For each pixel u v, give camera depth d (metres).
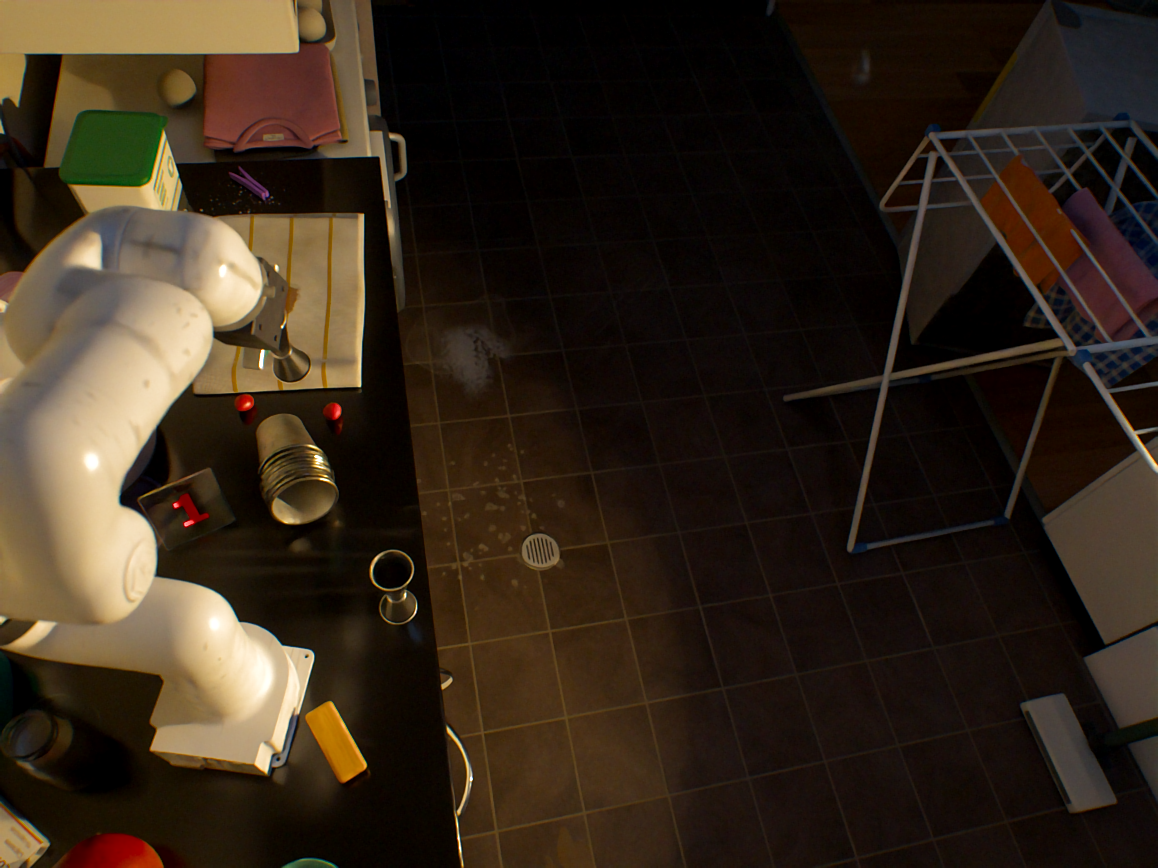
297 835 0.849
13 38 1.135
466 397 2.233
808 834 1.765
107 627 0.664
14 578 0.480
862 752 1.873
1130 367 1.720
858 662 1.986
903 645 2.023
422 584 1.009
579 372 2.327
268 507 0.973
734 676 1.927
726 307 2.529
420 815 0.875
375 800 0.877
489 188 2.662
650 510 2.127
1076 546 2.084
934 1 3.643
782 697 1.916
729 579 2.055
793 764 1.838
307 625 0.964
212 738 0.818
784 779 1.819
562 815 1.721
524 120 2.860
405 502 1.063
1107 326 1.541
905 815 1.812
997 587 2.143
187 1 1.138
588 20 3.222
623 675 1.894
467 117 2.829
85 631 0.662
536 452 2.173
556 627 1.933
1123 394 2.559
